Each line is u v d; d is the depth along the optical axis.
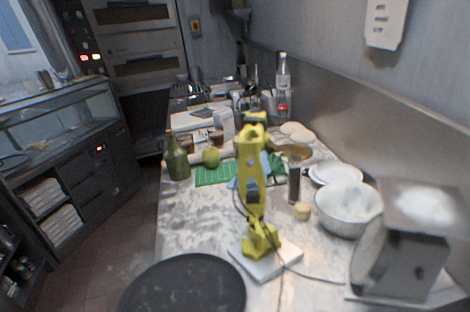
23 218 1.782
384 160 0.812
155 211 2.566
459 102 0.547
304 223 0.808
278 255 0.644
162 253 0.748
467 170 0.534
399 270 0.544
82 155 2.038
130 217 2.531
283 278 0.670
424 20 0.573
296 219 0.822
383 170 0.832
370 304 0.611
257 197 0.647
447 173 0.589
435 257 0.500
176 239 0.784
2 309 1.476
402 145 0.713
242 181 0.619
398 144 0.728
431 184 0.530
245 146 0.559
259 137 0.584
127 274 2.021
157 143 3.040
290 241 0.757
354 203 0.759
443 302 0.607
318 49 1.087
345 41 0.888
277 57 1.473
